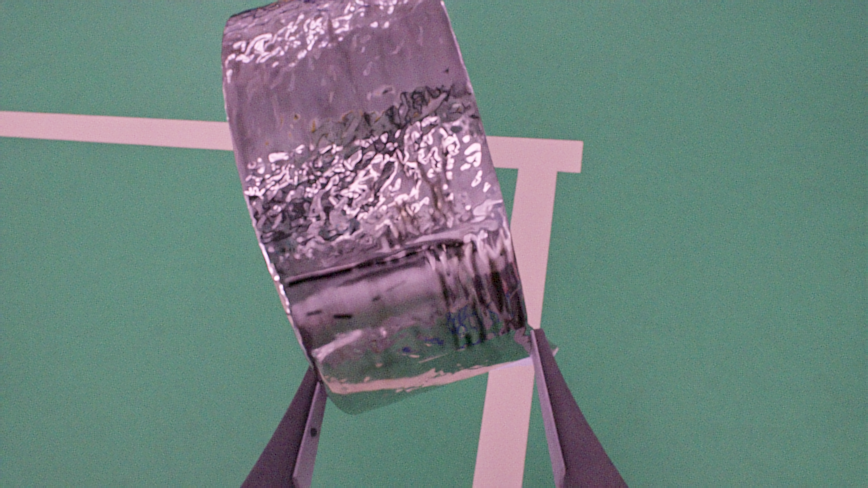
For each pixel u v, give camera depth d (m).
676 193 0.362
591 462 0.148
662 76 0.404
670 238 0.349
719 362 0.313
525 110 0.409
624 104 0.398
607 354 0.324
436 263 0.155
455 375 0.188
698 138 0.377
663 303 0.332
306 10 0.170
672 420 0.303
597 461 0.148
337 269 0.153
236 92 0.156
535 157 0.390
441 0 0.160
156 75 0.488
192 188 0.427
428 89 0.149
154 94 0.478
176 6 0.526
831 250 0.330
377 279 0.155
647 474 0.294
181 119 0.460
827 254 0.329
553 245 0.359
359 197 0.149
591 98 0.405
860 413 0.290
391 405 0.331
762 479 0.285
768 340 0.314
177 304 0.384
